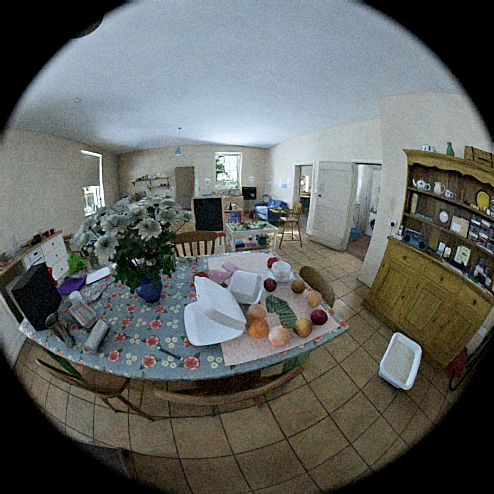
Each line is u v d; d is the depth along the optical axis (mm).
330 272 2260
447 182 491
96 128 1574
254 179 6256
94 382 279
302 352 426
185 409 537
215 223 2670
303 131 3280
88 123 1235
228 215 6049
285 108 2165
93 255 777
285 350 440
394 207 1323
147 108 1712
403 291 944
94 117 1180
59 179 1363
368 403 405
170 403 552
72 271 670
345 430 275
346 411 425
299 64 874
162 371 324
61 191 1507
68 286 523
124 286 694
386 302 1142
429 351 415
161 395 213
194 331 492
